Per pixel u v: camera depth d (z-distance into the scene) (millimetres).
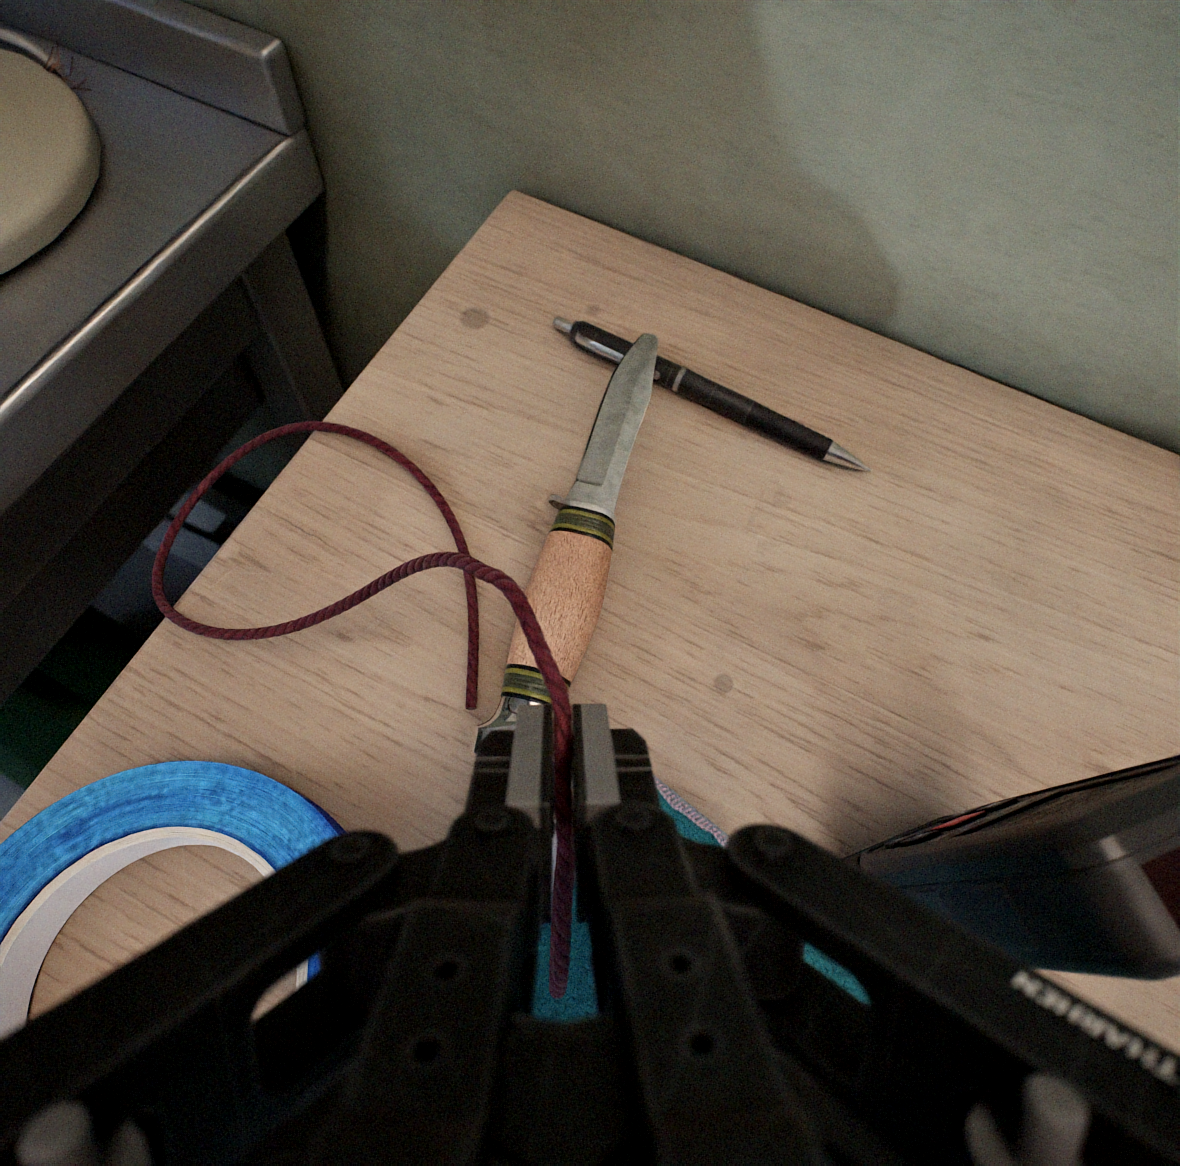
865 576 268
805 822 229
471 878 92
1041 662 257
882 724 244
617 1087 66
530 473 278
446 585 257
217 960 79
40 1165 59
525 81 302
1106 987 214
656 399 297
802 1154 52
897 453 292
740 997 68
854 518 278
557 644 231
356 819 222
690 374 290
